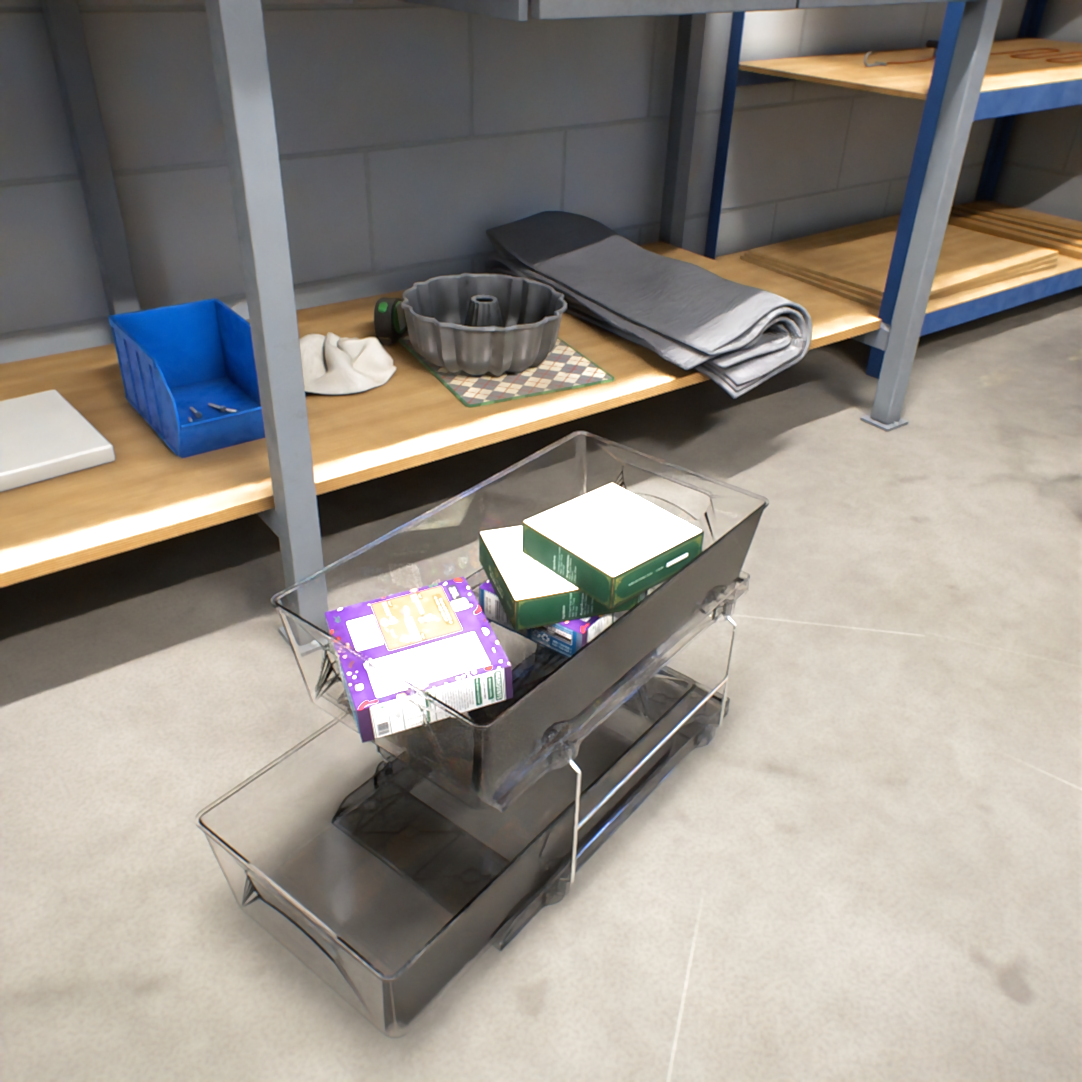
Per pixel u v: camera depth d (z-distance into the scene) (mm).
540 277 1880
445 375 1559
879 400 1902
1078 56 2396
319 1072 825
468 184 1949
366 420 1421
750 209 2448
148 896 965
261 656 1275
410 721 805
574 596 966
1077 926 968
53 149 1507
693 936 943
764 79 2277
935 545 1551
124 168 1574
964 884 1004
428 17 1758
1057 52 2476
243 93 949
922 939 949
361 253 1878
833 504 1652
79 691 1210
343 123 1749
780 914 967
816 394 2038
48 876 982
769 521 1599
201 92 1592
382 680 804
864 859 1026
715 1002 887
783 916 965
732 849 1032
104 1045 841
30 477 1231
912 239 1749
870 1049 856
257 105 961
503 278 1683
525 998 884
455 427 1410
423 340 1526
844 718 1207
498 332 1480
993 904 985
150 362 1267
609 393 1527
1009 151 2945
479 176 1956
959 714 1220
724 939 941
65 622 1325
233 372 1489
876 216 2755
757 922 958
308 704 1200
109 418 1401
